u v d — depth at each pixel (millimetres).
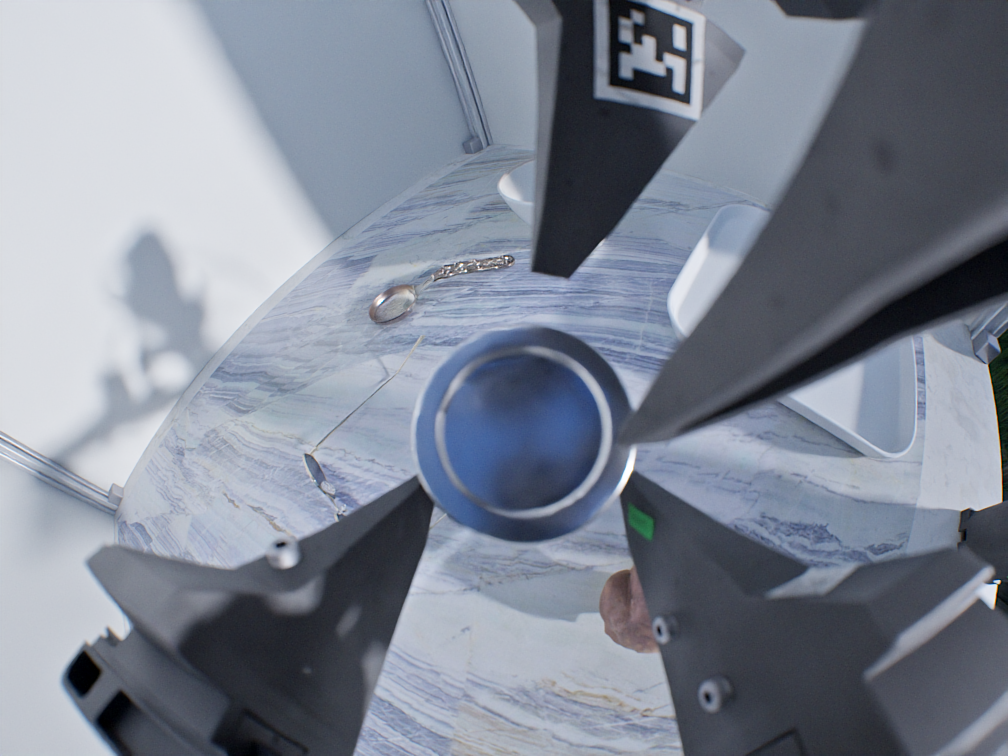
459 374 73
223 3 148
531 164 334
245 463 300
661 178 405
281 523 252
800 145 237
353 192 505
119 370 312
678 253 312
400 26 351
